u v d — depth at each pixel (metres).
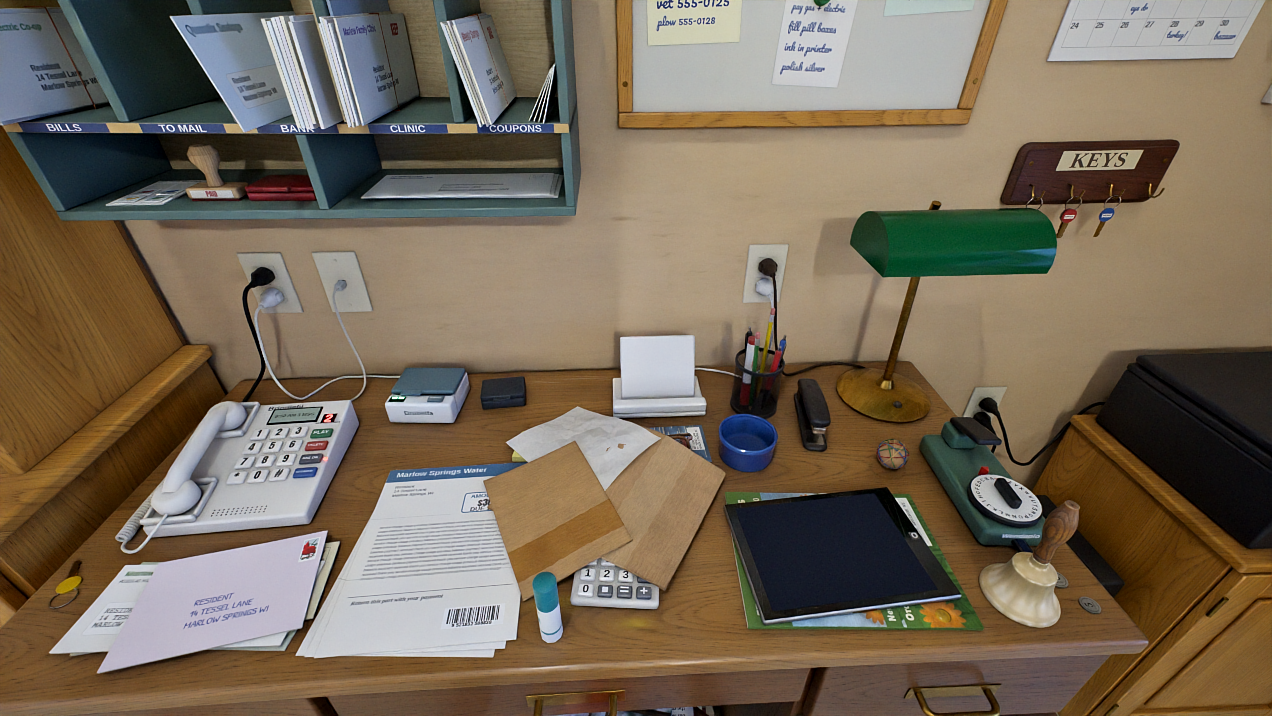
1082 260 1.000
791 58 0.782
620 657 0.596
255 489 0.756
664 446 0.808
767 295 0.948
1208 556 0.923
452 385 0.927
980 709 0.698
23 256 0.719
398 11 0.729
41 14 0.618
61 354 0.763
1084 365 1.136
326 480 0.790
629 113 0.804
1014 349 1.103
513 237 0.915
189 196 0.692
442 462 0.843
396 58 0.690
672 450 0.806
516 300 0.980
